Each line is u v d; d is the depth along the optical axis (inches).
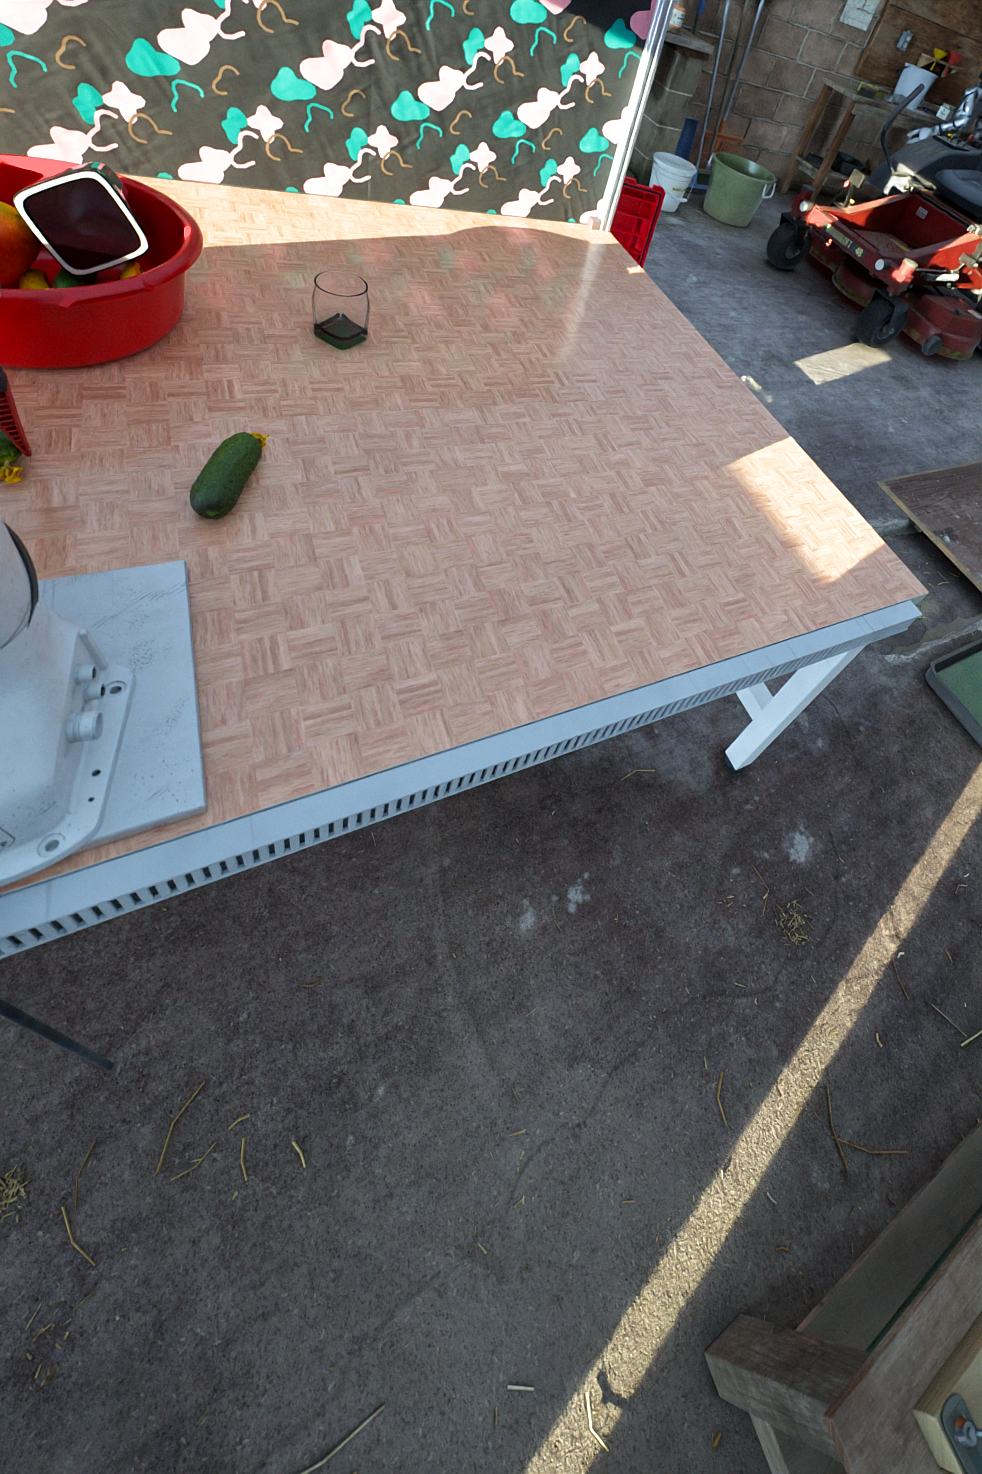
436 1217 35.94
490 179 62.03
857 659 75.41
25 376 33.24
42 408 32.17
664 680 32.04
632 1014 45.11
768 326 134.53
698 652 33.73
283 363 39.83
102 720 21.44
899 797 63.97
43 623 20.06
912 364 143.43
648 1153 40.36
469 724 27.39
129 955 39.63
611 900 49.77
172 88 47.13
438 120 56.39
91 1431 28.61
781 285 153.51
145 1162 34.26
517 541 35.37
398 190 59.04
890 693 73.24
